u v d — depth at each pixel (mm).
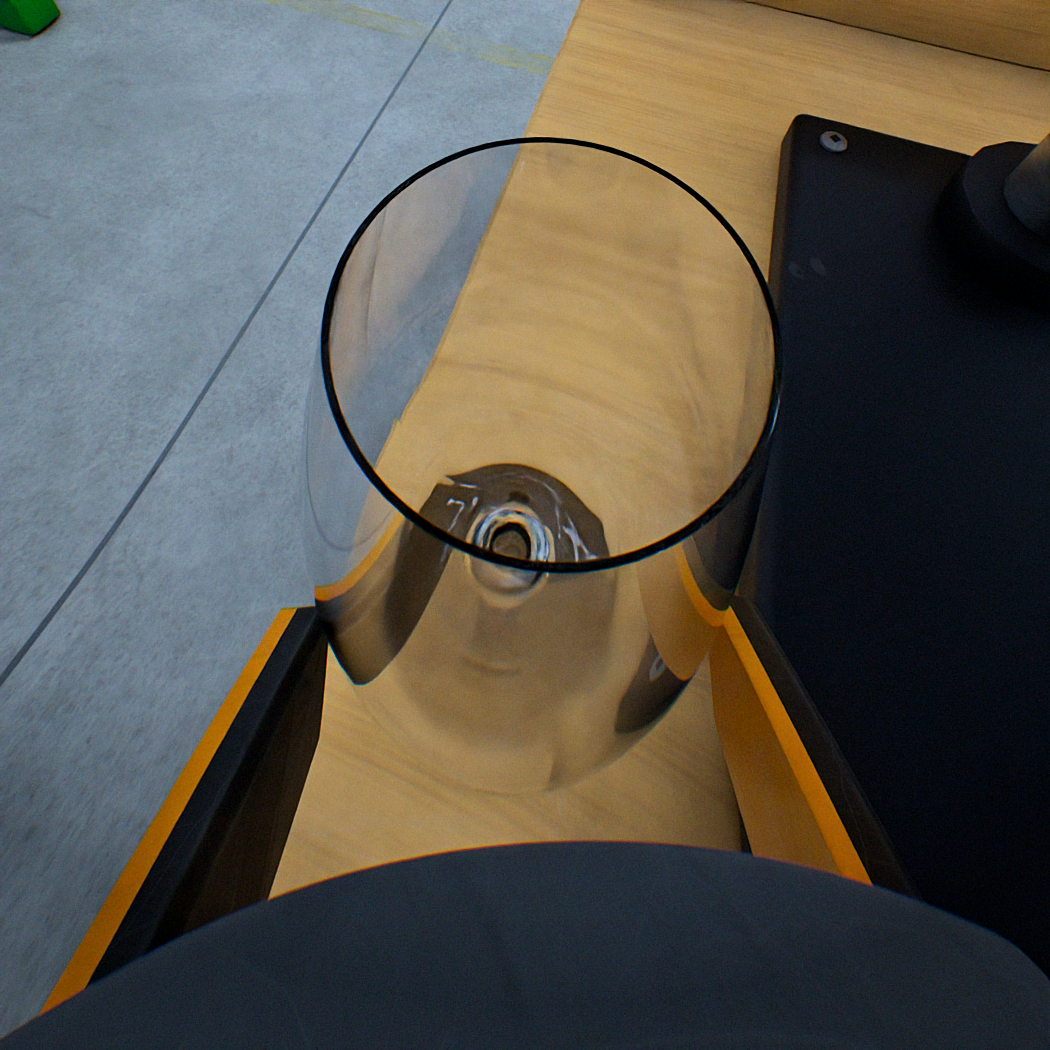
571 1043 70
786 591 246
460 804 234
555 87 437
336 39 1753
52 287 1282
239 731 111
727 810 239
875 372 299
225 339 1240
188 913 96
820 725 110
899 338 310
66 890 897
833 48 480
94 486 1086
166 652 977
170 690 958
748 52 471
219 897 103
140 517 1063
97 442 1123
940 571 255
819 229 345
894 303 321
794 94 448
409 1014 72
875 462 275
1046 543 265
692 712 249
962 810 225
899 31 488
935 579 253
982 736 233
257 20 1777
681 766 242
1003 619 250
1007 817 227
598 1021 71
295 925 77
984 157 350
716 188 395
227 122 1557
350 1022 72
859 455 277
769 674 118
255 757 109
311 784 235
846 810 100
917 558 256
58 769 934
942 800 225
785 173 378
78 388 1173
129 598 1008
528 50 1778
